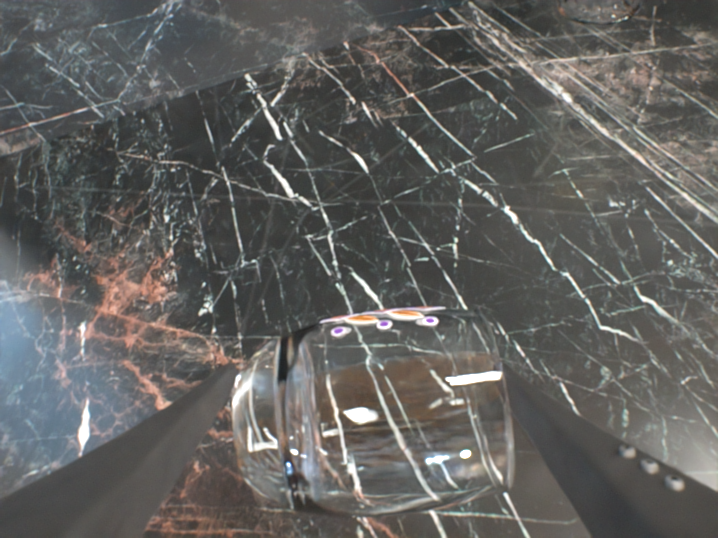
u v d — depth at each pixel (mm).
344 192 426
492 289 353
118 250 431
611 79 450
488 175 411
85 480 100
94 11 462
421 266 373
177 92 538
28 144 534
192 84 536
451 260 372
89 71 498
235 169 464
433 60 506
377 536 280
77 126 534
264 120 496
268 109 505
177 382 352
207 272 402
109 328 387
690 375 300
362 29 543
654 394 297
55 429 347
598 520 102
